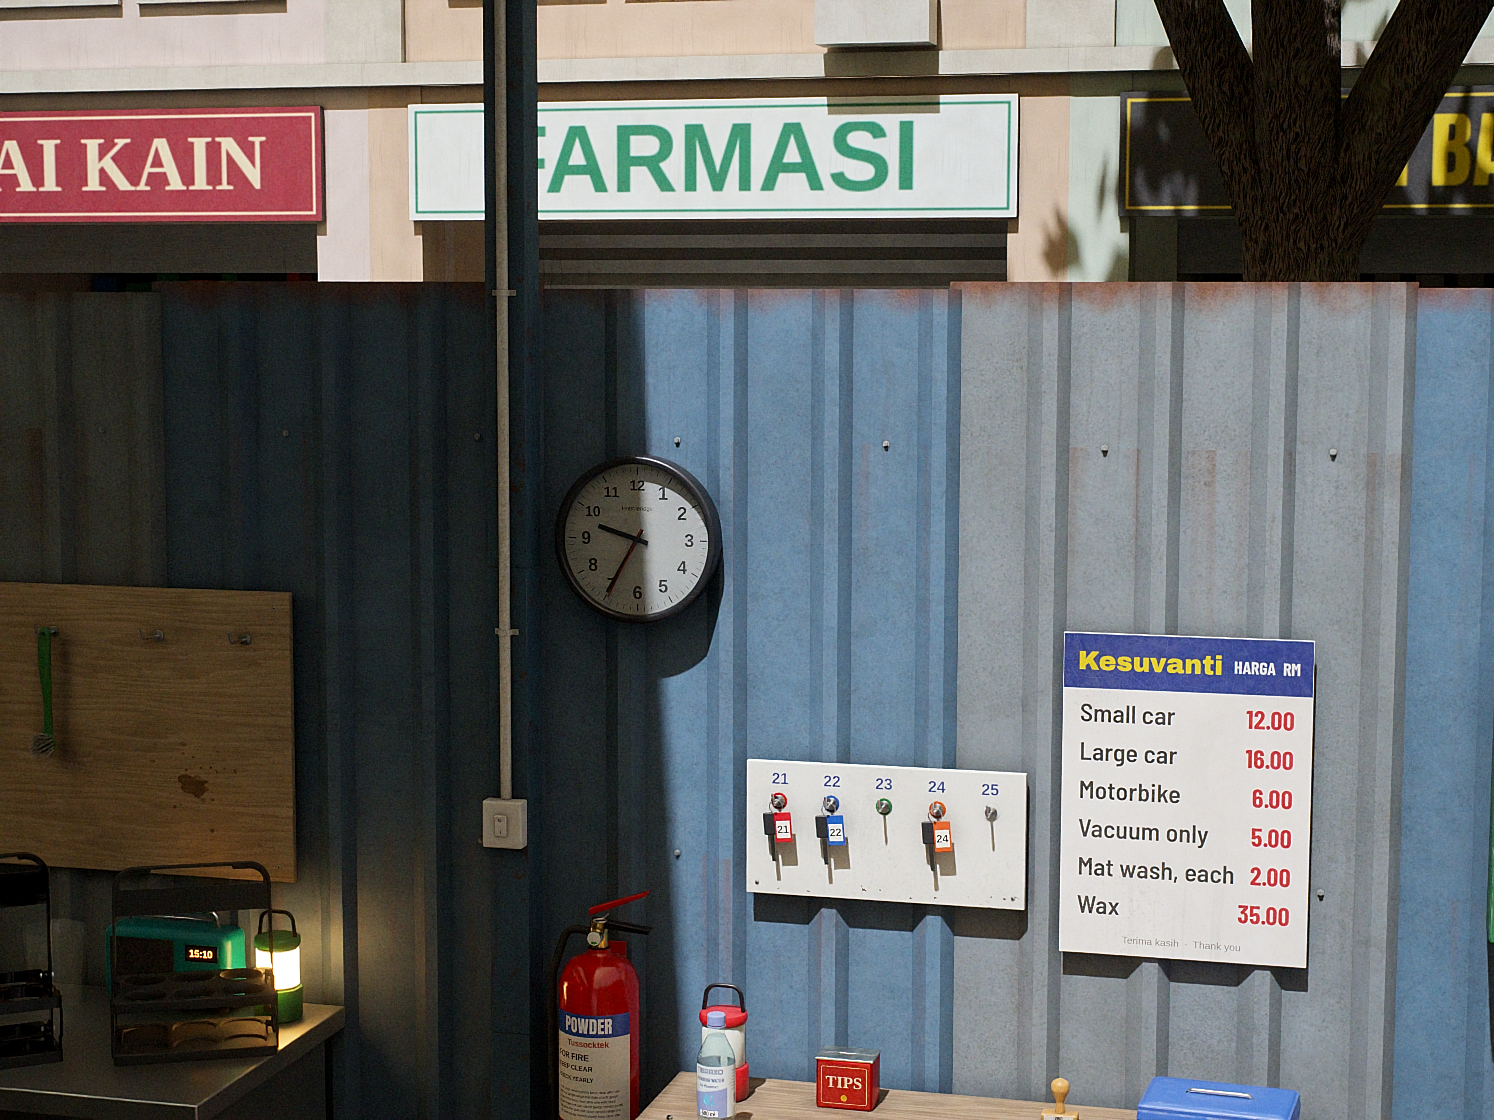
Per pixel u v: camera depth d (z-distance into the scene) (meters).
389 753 4.633
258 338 4.614
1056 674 4.279
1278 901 4.206
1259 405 4.151
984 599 4.315
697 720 4.470
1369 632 4.143
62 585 4.725
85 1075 4.248
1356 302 4.104
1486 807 4.117
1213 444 4.187
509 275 4.346
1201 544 4.209
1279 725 4.175
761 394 4.377
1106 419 4.229
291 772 4.643
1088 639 4.243
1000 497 4.289
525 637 4.408
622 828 4.502
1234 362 4.164
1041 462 4.241
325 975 4.704
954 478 4.296
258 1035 4.424
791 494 4.382
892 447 4.327
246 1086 4.268
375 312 4.549
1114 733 4.248
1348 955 4.217
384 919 4.670
